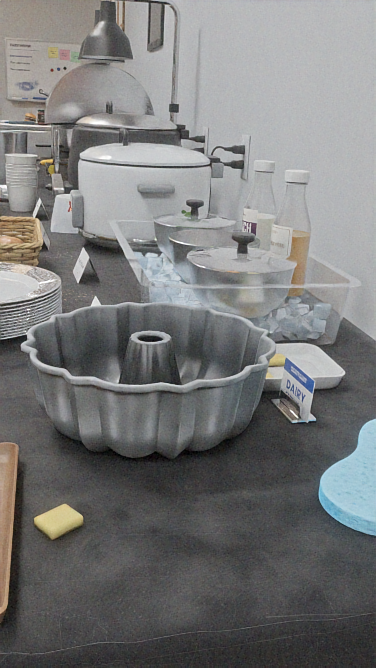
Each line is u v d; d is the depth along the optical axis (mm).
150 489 602
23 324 930
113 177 1423
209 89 2166
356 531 557
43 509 565
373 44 1088
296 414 747
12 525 513
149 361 682
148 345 680
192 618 457
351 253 1180
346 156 1192
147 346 681
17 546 517
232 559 515
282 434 717
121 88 2607
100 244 1497
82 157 1488
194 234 1219
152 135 1776
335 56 1230
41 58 5190
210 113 2159
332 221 1256
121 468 634
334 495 580
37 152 3919
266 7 1602
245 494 602
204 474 631
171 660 445
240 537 542
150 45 3240
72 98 2575
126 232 1455
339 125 1218
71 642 436
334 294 1253
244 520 564
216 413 616
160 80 3067
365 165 1122
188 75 2475
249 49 1740
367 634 472
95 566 499
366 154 1118
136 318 817
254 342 742
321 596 483
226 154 1978
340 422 751
